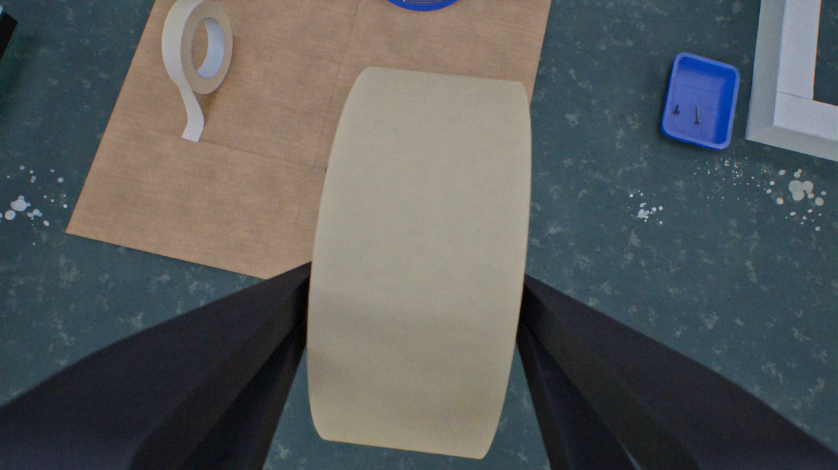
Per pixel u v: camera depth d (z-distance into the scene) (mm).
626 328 88
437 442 119
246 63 529
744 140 558
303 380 477
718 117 553
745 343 514
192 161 505
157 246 486
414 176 102
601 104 555
